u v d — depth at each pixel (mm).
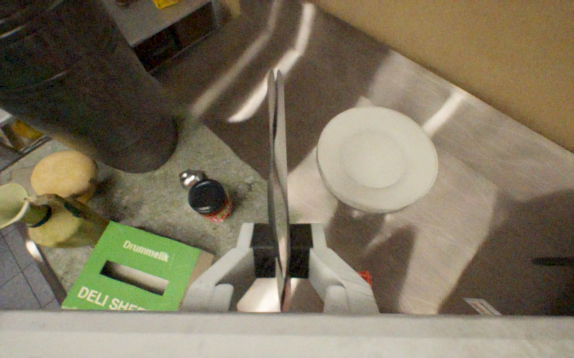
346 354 50
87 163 427
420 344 52
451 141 485
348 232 451
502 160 436
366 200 430
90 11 273
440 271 421
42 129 329
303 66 613
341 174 454
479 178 486
